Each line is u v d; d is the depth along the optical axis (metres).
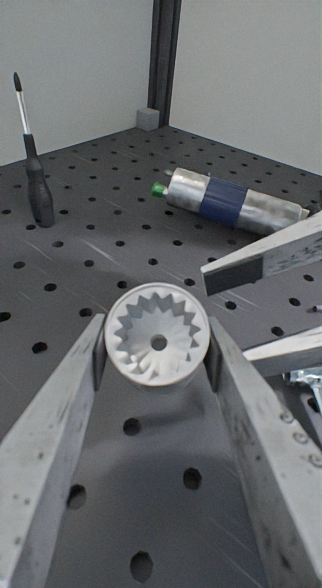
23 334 0.254
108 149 0.572
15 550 0.050
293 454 0.071
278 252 0.154
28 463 0.066
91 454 0.193
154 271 0.329
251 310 0.300
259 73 0.553
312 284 0.338
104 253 0.343
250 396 0.090
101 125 0.603
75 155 0.537
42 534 0.062
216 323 0.138
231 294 0.314
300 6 0.473
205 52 0.589
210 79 0.609
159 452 0.198
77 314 0.275
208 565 0.160
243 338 0.273
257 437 0.077
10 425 0.201
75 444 0.090
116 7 0.509
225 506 0.180
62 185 0.451
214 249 0.369
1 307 0.273
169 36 0.584
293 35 0.496
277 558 0.063
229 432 0.102
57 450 0.071
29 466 0.065
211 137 0.670
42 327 0.261
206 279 0.155
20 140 0.484
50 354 0.243
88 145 0.577
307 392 0.240
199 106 0.650
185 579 0.155
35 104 0.476
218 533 0.170
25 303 0.279
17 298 0.282
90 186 0.457
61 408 0.082
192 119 0.675
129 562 0.158
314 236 0.151
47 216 0.359
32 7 0.410
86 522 0.168
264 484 0.071
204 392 0.232
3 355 0.238
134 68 0.602
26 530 0.053
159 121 0.683
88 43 0.499
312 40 0.486
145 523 0.170
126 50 0.566
